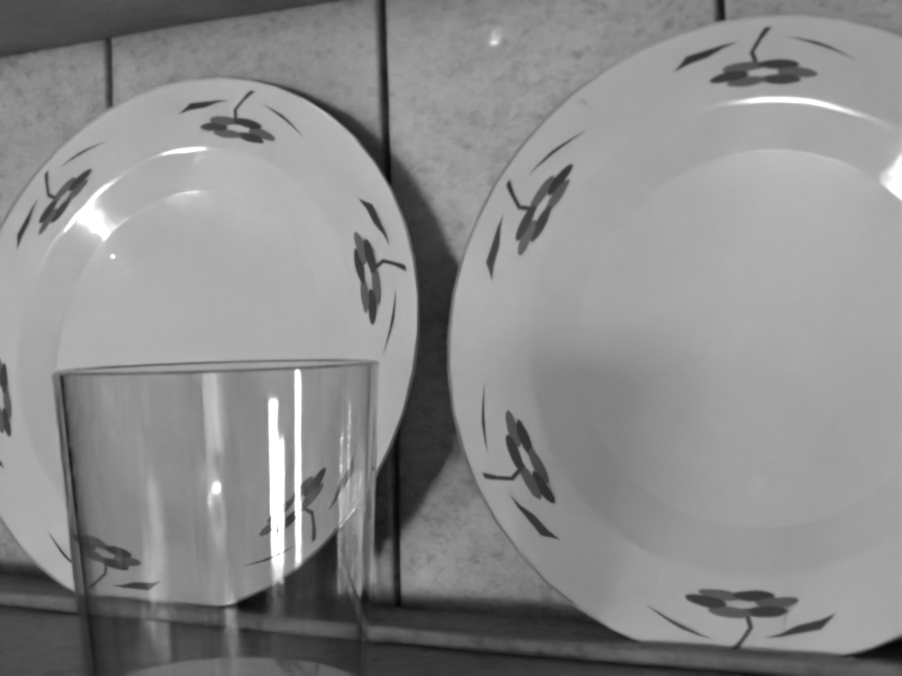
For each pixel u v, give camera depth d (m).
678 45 0.422
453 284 0.476
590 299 0.437
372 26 0.479
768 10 0.414
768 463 0.406
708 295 0.419
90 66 0.538
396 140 0.480
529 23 0.451
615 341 0.432
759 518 0.406
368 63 0.481
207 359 0.504
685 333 0.421
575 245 0.437
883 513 0.385
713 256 0.419
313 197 0.481
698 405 0.418
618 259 0.434
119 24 0.507
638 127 0.427
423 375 0.486
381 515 0.500
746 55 0.412
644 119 0.427
